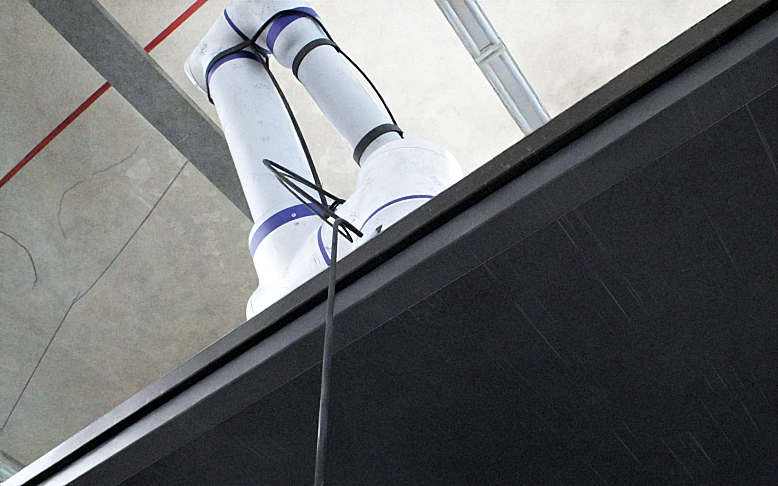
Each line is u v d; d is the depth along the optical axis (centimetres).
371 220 74.5
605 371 68.1
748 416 73.2
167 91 270.1
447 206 56.7
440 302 62.1
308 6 117.4
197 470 74.4
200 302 392.5
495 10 303.9
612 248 59.4
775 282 62.4
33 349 408.3
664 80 50.7
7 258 369.6
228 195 298.2
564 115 54.8
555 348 66.0
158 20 300.4
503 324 64.0
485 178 55.9
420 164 81.2
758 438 75.5
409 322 63.4
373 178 82.4
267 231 92.8
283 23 114.3
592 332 65.0
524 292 61.9
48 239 363.7
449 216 56.8
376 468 75.5
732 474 79.2
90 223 359.0
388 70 317.6
